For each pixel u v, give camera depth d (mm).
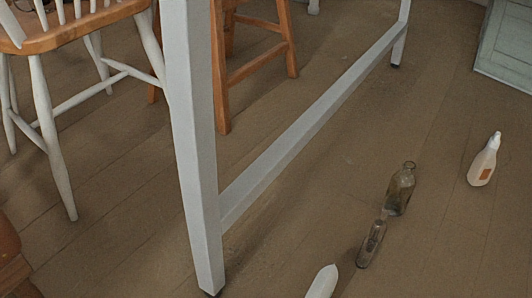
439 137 1160
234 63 1500
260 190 690
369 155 1078
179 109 437
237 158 1052
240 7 2071
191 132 447
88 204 891
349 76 990
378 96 1343
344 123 1199
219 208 618
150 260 777
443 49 1772
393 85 1416
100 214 869
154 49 927
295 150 771
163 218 874
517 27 1322
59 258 753
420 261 785
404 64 1576
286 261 793
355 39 1761
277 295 725
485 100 1382
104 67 1192
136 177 978
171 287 728
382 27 1935
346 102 1298
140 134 1123
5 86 876
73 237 805
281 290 735
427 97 1360
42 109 712
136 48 1617
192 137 451
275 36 1735
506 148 1128
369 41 1754
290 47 1328
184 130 453
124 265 760
